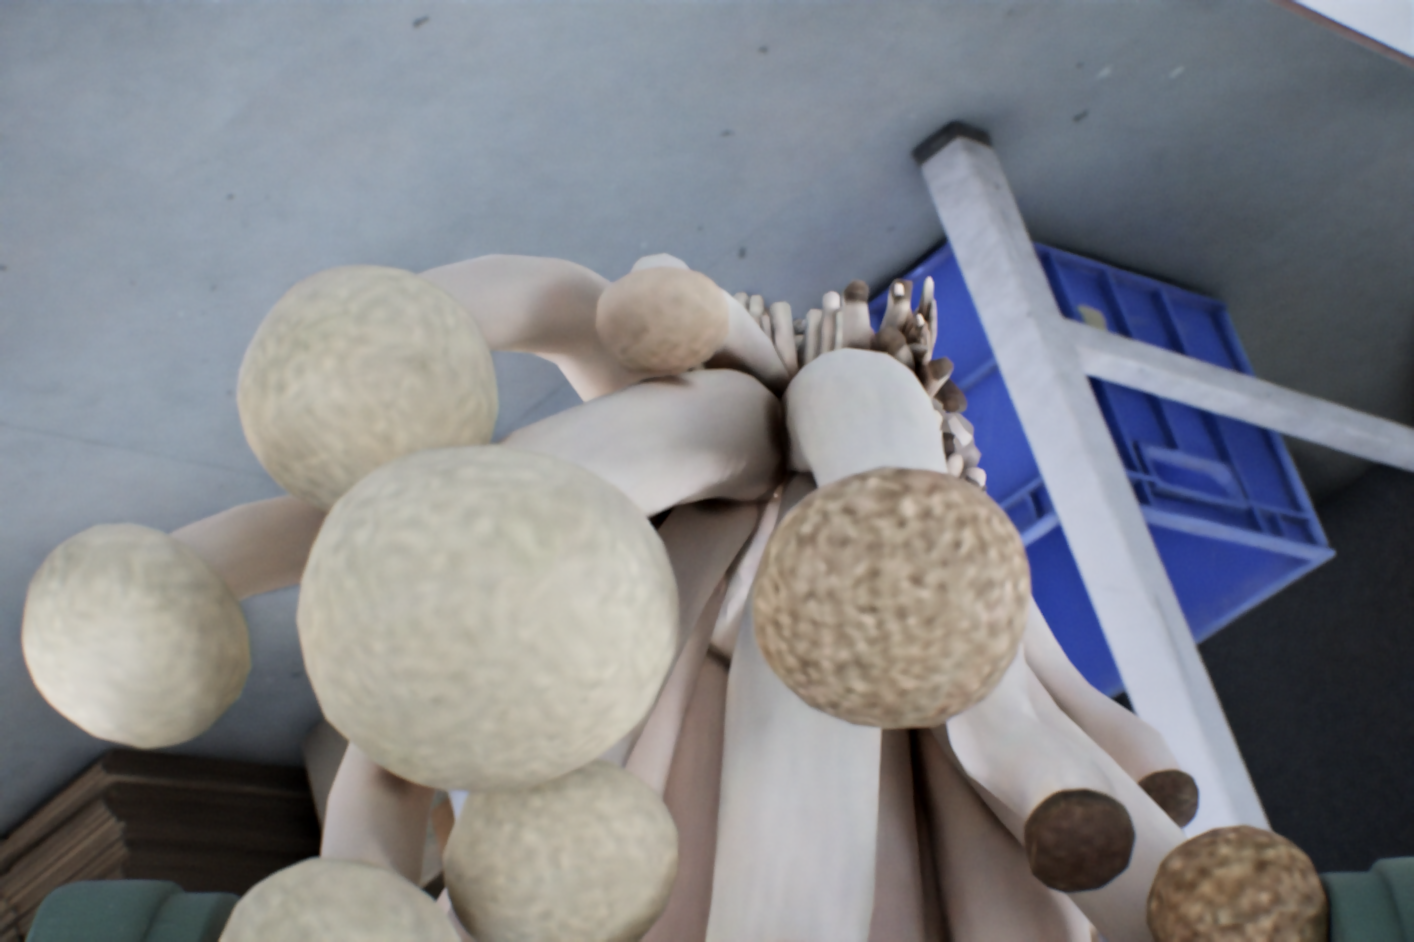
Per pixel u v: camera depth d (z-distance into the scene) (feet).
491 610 0.506
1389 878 0.572
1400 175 8.286
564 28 6.664
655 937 0.673
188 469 7.770
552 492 0.515
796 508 0.526
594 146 7.076
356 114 6.710
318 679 0.524
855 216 7.662
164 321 7.176
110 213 6.758
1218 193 8.086
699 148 7.207
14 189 6.586
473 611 0.506
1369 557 9.805
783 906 0.539
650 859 0.551
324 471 0.564
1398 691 9.667
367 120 6.740
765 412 0.668
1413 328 9.095
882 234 7.773
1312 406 8.067
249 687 8.895
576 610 0.509
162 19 6.250
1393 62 7.779
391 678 0.513
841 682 0.525
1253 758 9.976
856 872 0.552
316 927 0.532
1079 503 7.006
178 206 6.809
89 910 0.576
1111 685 8.560
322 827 9.152
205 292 7.124
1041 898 0.641
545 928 0.553
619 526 0.518
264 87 6.536
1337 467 9.782
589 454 0.577
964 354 7.782
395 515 0.512
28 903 9.105
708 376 0.648
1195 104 7.676
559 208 7.251
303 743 9.264
